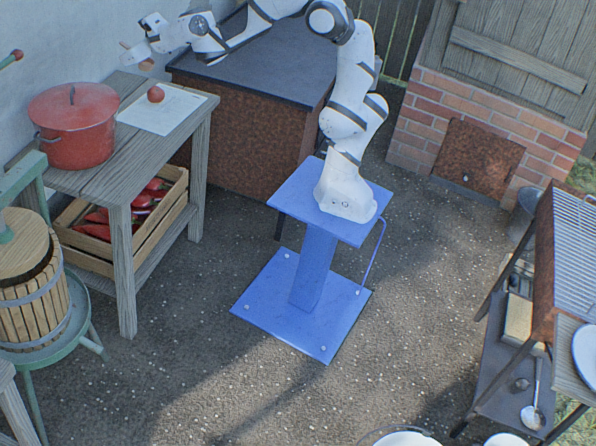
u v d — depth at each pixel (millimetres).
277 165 2248
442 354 2228
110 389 2092
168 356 2186
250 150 2254
